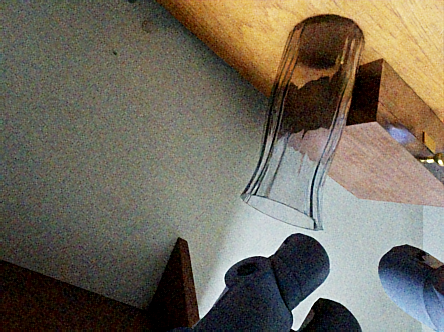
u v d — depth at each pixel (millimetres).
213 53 429
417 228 685
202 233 356
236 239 383
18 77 278
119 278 292
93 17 334
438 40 243
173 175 350
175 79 381
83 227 283
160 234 326
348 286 495
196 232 352
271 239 418
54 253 265
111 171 309
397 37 257
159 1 355
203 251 352
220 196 383
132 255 304
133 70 349
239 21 325
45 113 285
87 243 282
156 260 317
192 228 350
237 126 426
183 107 379
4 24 281
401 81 291
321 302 89
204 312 336
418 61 269
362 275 524
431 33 240
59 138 287
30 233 258
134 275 301
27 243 255
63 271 266
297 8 277
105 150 310
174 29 397
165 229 330
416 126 284
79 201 286
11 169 260
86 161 297
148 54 365
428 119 303
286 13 287
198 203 362
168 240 329
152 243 318
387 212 621
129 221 309
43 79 290
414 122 284
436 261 72
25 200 261
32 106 280
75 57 313
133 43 356
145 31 370
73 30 318
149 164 335
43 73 291
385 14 244
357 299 501
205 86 407
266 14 300
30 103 279
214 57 428
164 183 341
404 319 572
